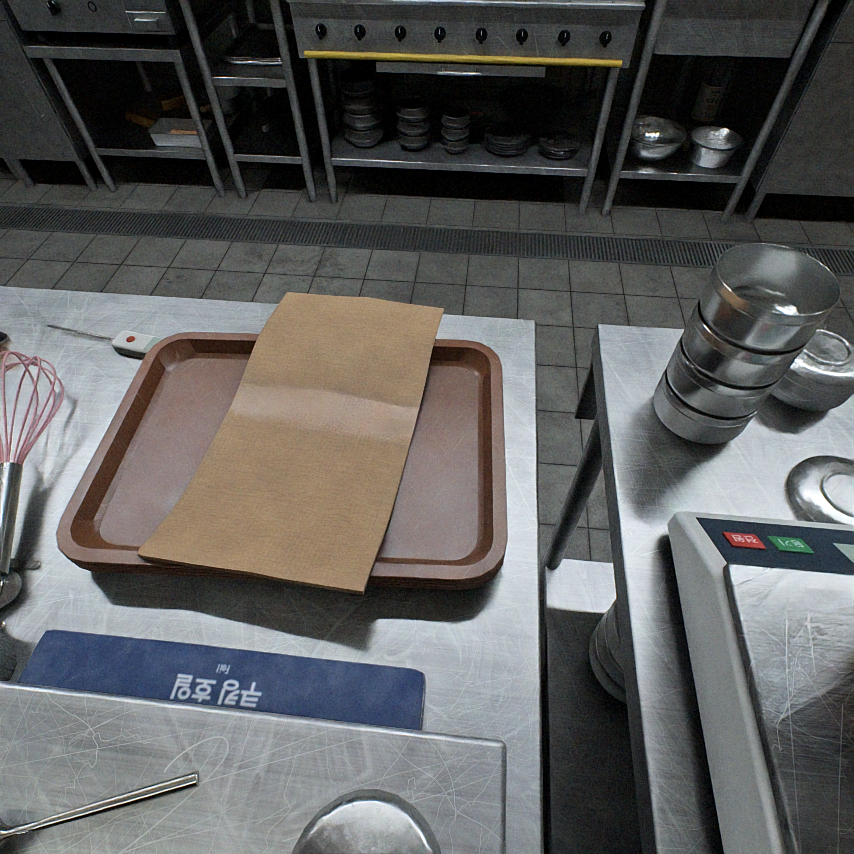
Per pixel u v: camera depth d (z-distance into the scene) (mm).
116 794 290
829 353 605
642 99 2618
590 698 1043
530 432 621
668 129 2304
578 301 2051
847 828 311
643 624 489
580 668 1076
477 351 645
